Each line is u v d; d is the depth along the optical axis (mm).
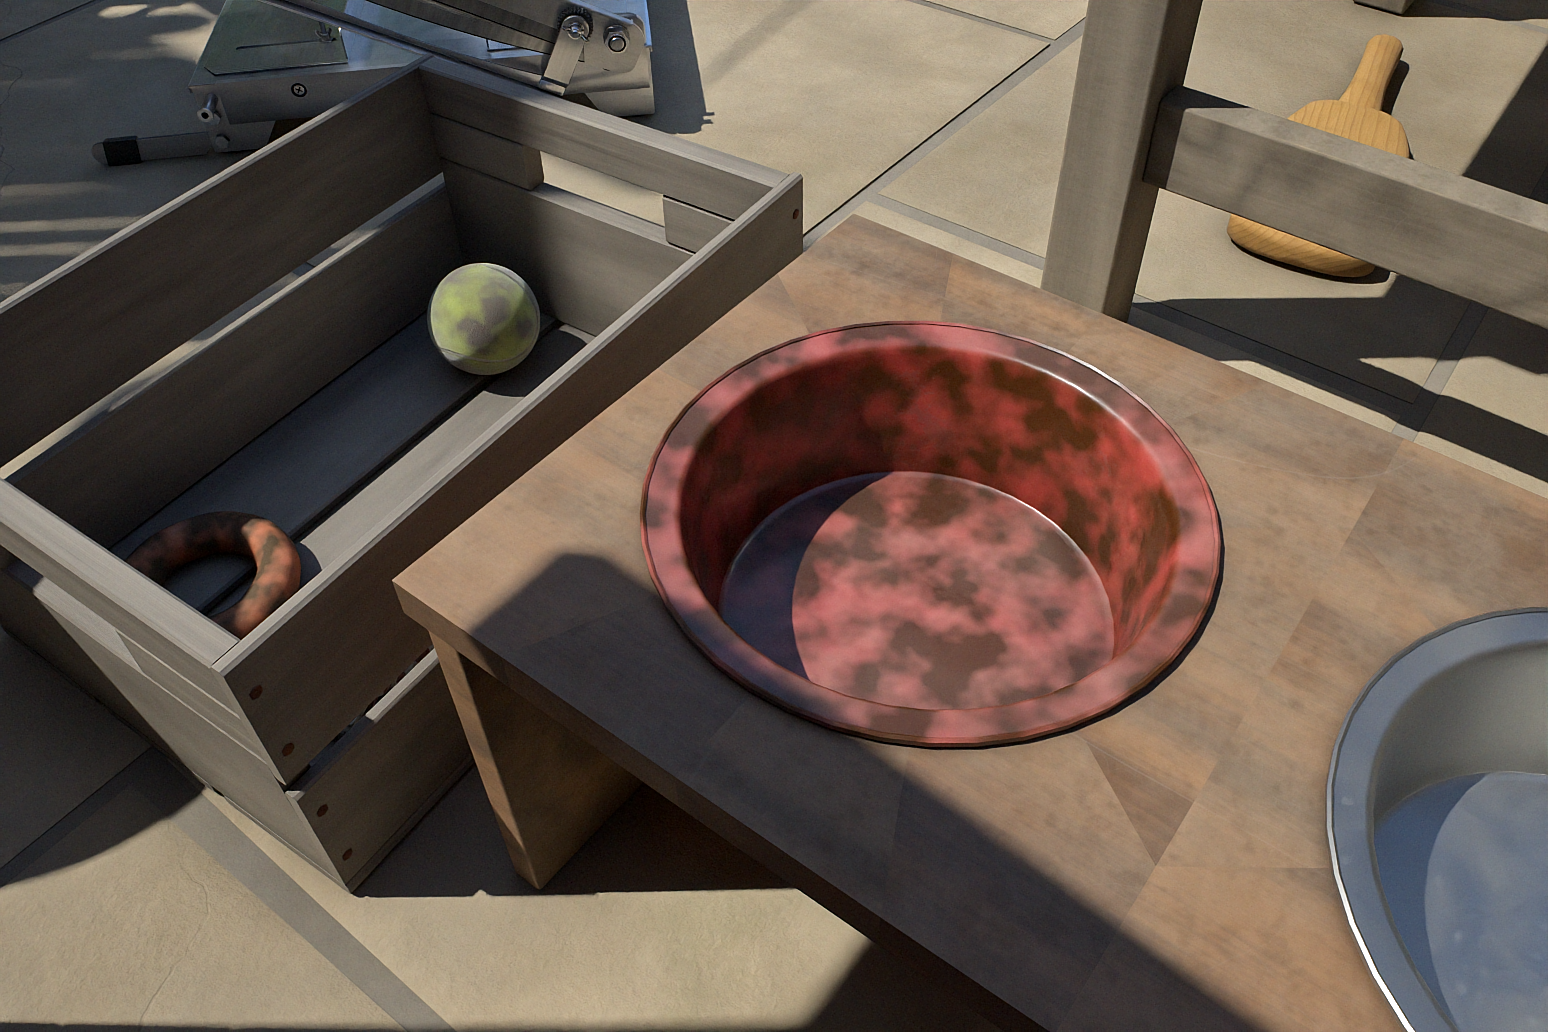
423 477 682
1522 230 559
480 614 367
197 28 1101
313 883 525
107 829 543
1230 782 323
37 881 525
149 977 495
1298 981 286
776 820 318
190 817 549
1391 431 711
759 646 425
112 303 590
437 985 493
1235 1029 279
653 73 1020
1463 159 915
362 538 442
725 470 434
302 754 453
